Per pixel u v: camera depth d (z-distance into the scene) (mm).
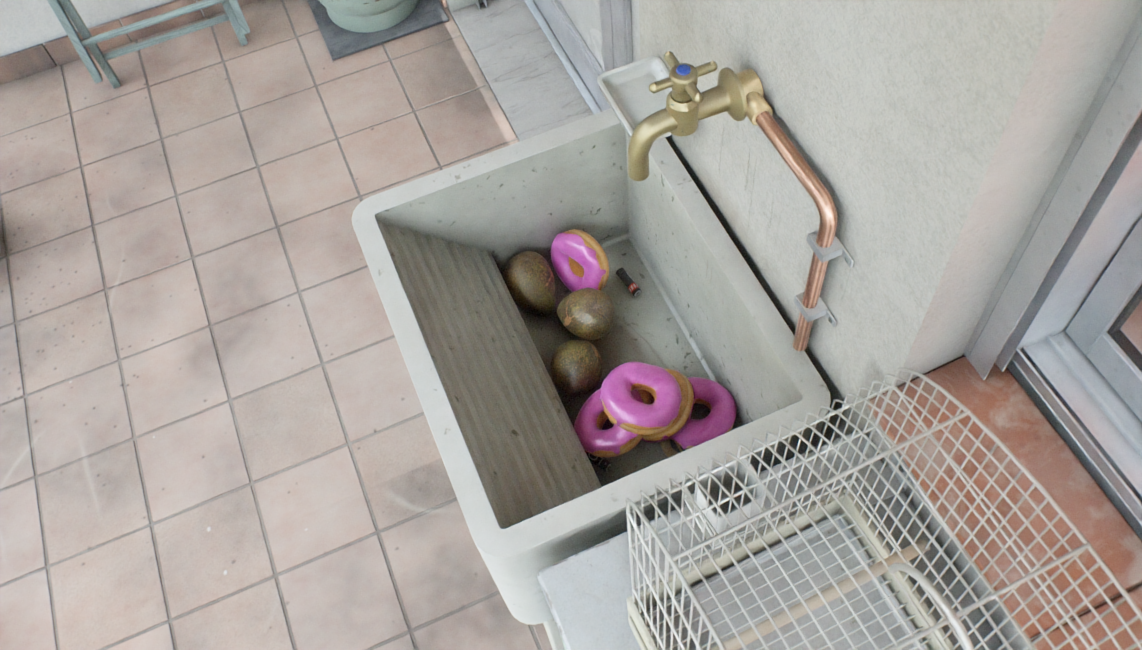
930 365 961
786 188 1033
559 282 1500
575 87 2527
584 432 1292
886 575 953
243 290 2259
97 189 2456
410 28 2675
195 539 1944
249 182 2434
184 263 2313
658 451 1340
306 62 2653
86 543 1955
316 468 2007
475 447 1114
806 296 1033
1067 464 903
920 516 1024
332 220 2352
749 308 1160
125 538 1954
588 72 2452
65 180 2480
